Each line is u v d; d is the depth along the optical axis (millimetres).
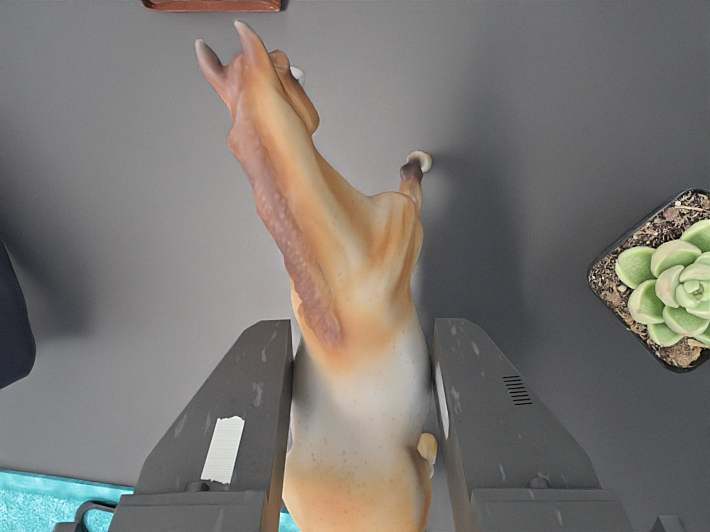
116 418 362
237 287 331
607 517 138
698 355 238
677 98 267
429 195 299
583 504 141
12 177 354
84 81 334
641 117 272
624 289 242
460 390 179
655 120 270
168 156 329
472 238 297
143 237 340
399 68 293
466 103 288
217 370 186
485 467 157
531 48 278
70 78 336
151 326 347
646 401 289
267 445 162
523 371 300
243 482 153
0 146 353
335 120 304
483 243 296
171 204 333
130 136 333
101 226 345
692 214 235
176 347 345
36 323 365
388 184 303
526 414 172
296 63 305
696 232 226
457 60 287
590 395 295
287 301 325
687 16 262
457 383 181
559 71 277
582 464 158
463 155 292
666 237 238
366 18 294
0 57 344
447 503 320
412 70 292
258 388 179
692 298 217
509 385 180
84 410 366
